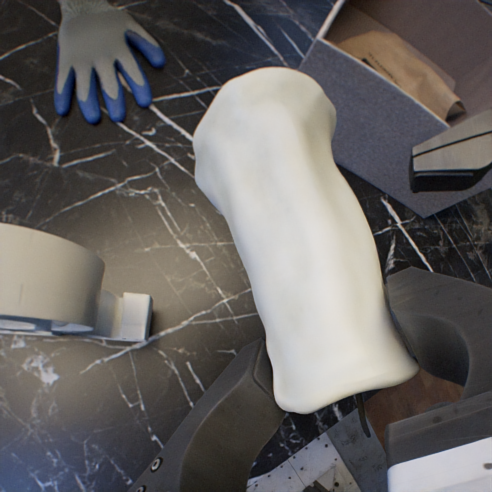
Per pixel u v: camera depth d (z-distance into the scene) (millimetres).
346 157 353
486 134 77
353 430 801
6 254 94
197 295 325
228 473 94
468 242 484
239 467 99
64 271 121
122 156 263
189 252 315
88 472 295
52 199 240
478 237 493
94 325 160
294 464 733
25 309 107
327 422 412
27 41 169
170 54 254
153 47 232
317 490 737
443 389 1550
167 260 306
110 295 241
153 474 84
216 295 334
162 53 241
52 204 241
